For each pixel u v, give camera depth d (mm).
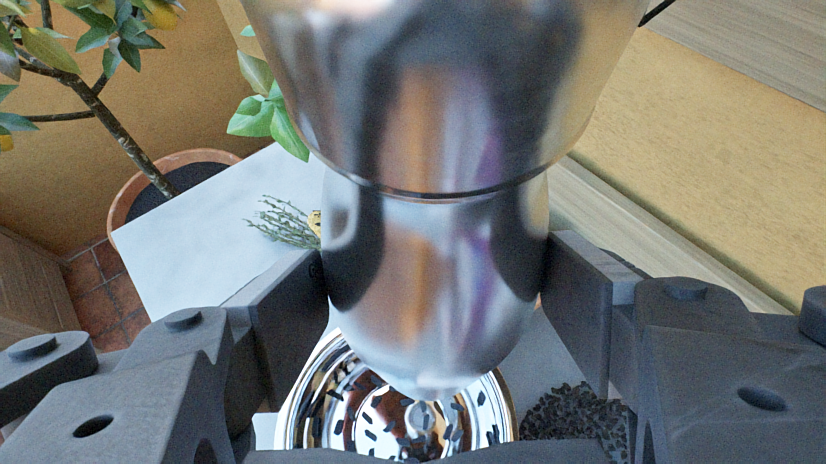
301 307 85
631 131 362
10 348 51
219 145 1680
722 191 327
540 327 464
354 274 71
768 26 219
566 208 447
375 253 62
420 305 69
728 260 360
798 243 304
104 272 1499
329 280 89
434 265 60
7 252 1217
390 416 414
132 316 1399
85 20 691
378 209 51
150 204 1247
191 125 1539
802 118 257
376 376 438
